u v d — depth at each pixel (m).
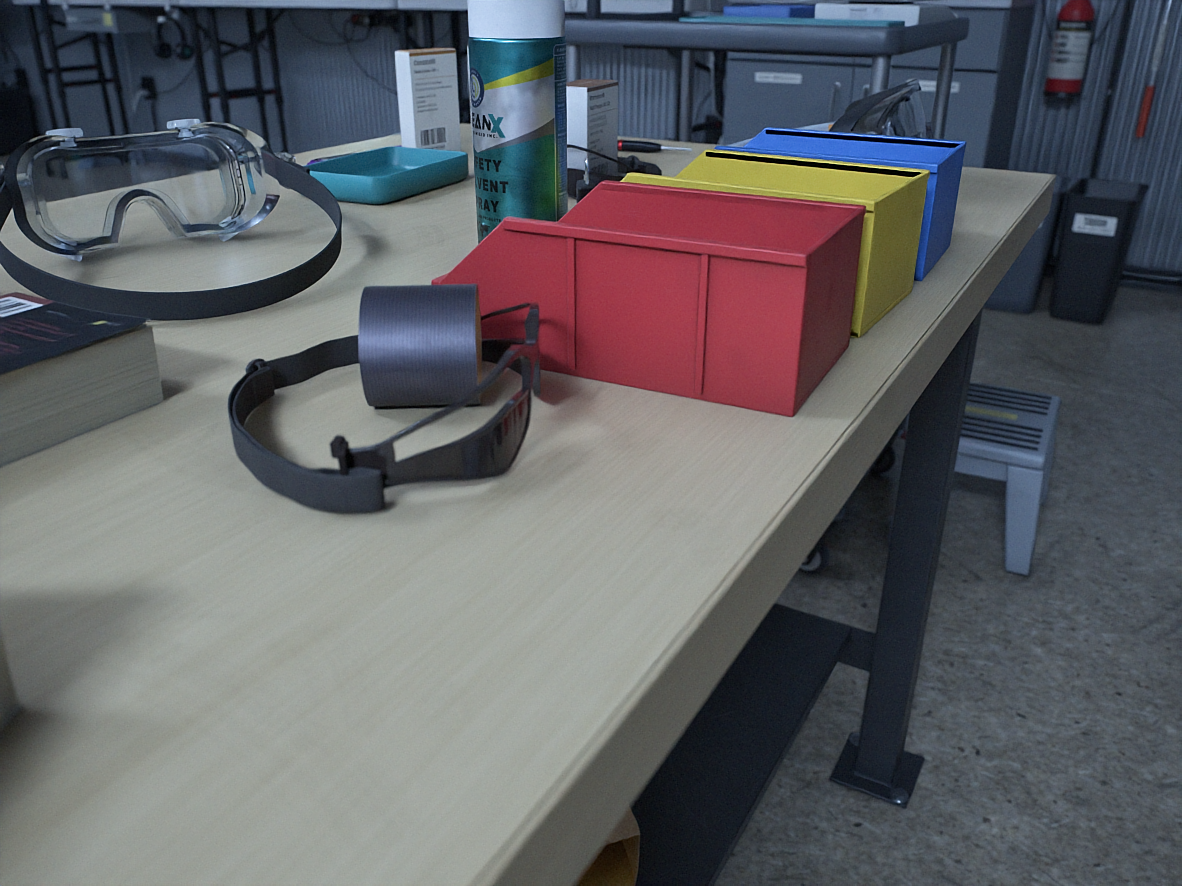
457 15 4.026
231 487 0.381
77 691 0.272
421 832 0.227
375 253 0.703
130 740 0.254
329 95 4.725
